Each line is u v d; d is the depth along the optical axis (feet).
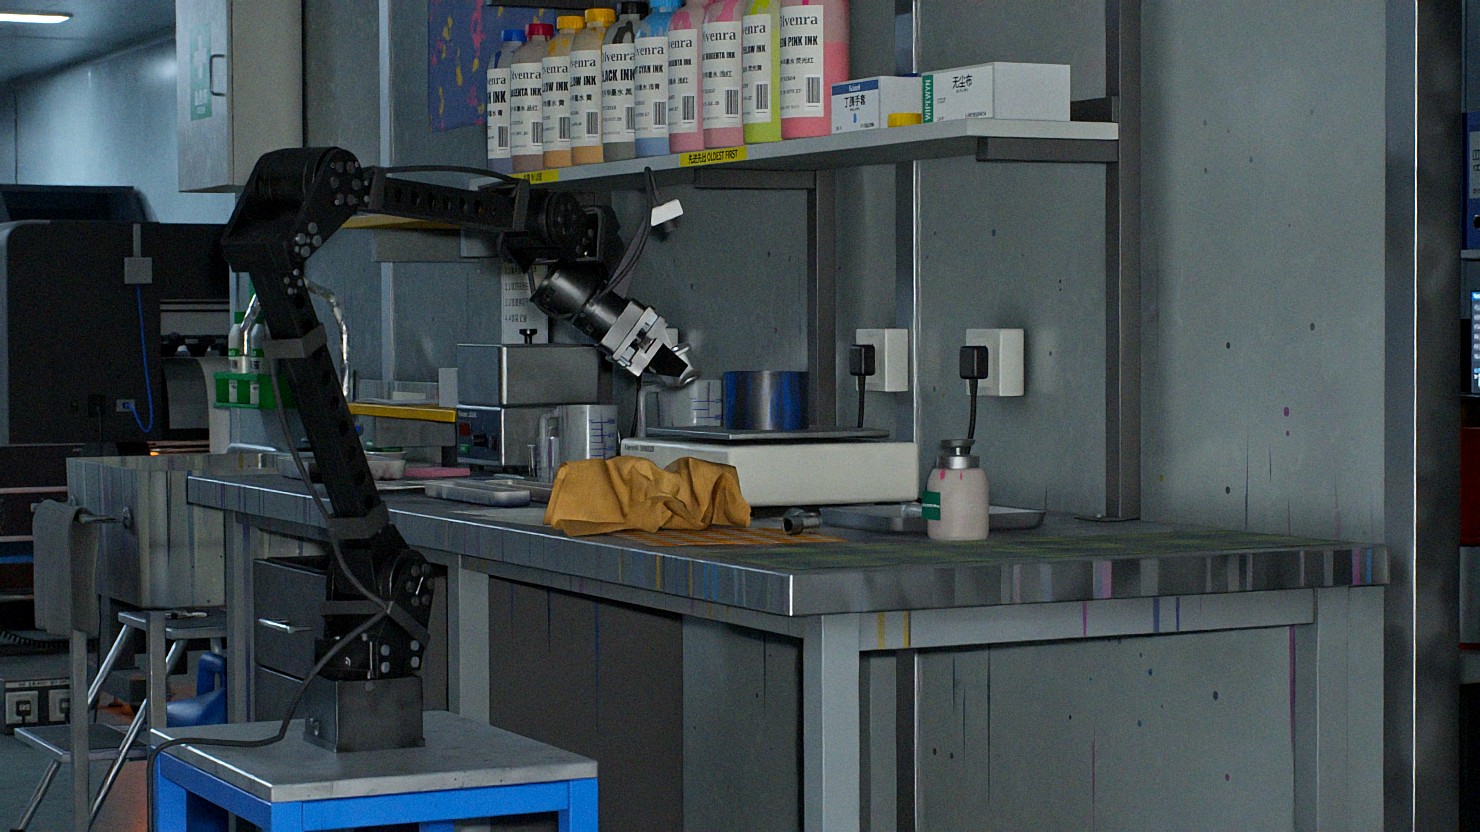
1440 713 9.980
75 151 64.920
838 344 13.566
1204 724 11.044
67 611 17.716
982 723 12.481
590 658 13.782
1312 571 9.816
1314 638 9.972
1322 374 10.371
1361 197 10.161
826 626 9.120
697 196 14.874
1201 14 10.980
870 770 12.772
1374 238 10.102
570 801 8.804
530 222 9.908
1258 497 10.719
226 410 26.728
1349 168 10.216
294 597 14.014
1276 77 10.578
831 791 9.143
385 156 18.947
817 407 13.408
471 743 9.212
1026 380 12.120
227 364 26.959
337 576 9.227
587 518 10.823
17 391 25.905
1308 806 10.018
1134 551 9.703
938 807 12.825
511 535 10.951
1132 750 11.476
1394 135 9.967
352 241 19.613
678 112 13.155
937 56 12.717
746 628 14.466
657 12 13.540
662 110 13.465
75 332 26.121
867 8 13.263
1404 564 9.961
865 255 13.321
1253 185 10.712
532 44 14.827
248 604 14.733
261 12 20.302
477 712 11.953
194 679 30.287
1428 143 9.893
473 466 15.154
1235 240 10.816
